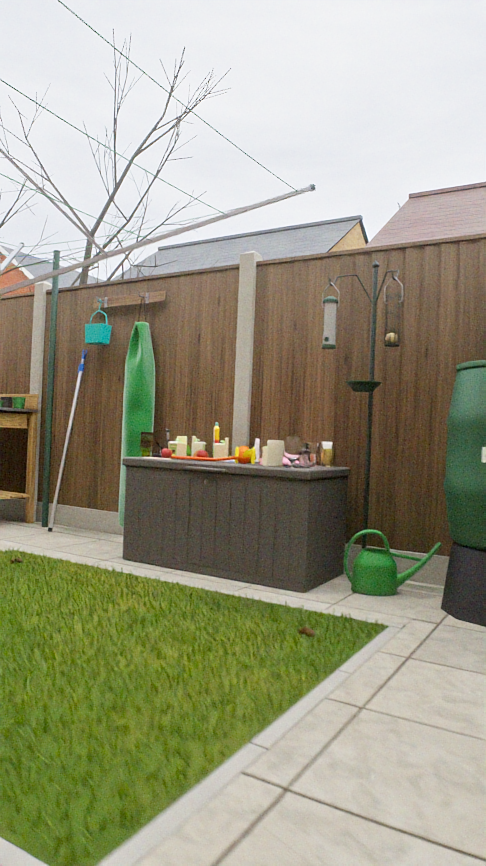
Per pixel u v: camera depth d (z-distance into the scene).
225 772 1.260
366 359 3.288
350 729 1.475
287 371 3.535
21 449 4.733
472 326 3.004
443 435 3.063
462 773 1.286
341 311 3.359
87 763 1.268
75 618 2.263
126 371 3.941
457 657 2.011
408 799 1.184
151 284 4.075
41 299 4.589
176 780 1.221
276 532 2.864
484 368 2.415
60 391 4.507
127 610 2.369
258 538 2.912
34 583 2.747
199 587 2.817
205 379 3.831
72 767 1.249
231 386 3.731
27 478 4.485
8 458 4.799
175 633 2.147
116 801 1.139
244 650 1.972
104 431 4.267
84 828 1.053
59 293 4.543
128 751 1.309
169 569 3.176
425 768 1.303
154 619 2.284
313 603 2.626
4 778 1.193
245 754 1.337
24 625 2.126
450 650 2.079
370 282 3.286
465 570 2.458
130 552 3.329
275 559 2.864
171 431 3.965
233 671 1.819
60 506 4.467
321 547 2.940
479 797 1.196
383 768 1.298
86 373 4.367
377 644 2.115
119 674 1.741
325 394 3.402
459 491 2.463
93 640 2.034
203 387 3.835
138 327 3.930
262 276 3.634
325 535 2.977
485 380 2.403
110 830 1.052
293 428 3.500
